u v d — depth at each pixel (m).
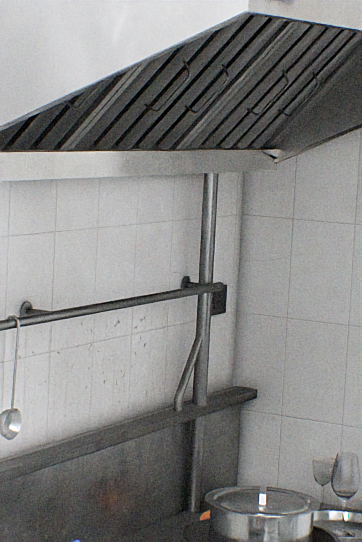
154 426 4.165
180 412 4.311
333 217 4.585
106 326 4.078
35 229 3.739
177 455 4.414
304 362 4.664
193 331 4.518
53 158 3.412
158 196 4.257
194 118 3.824
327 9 2.864
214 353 4.653
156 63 3.406
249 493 4.091
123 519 4.173
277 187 4.665
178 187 4.353
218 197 4.576
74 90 2.750
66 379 3.929
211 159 4.076
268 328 4.714
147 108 3.620
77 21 2.736
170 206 4.323
